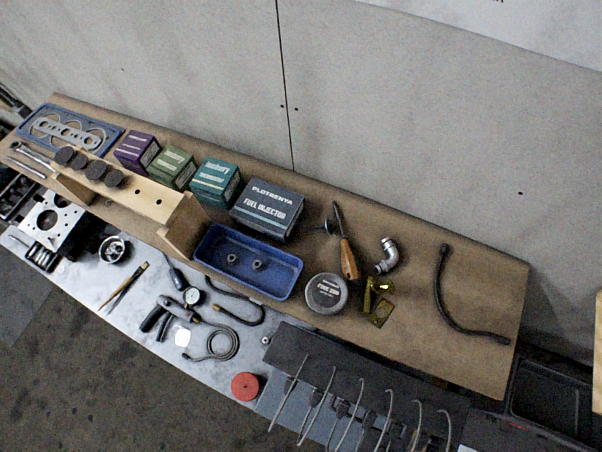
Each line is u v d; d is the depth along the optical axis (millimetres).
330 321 538
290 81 459
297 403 779
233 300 1038
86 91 767
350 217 625
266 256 593
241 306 1029
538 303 691
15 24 624
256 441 1570
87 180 522
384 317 537
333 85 432
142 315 1018
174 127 738
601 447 628
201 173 608
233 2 370
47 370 1733
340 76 412
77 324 1870
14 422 1601
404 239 601
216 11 393
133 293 1053
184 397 1679
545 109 311
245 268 584
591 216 400
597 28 229
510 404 669
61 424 1595
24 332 1843
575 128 310
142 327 973
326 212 632
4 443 1556
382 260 570
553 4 229
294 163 654
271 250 571
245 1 362
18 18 597
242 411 1645
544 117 319
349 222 621
